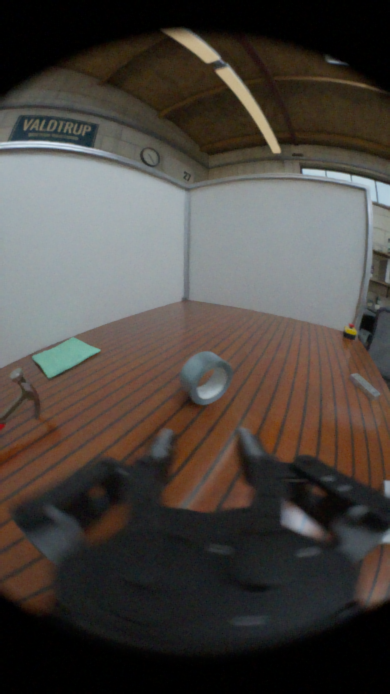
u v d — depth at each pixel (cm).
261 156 166.2
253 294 116.8
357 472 19.4
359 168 94.9
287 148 138.3
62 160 35.7
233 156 187.2
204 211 110.1
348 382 44.9
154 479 6.1
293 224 84.5
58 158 33.5
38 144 20.3
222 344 69.3
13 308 46.7
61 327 68.9
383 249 131.4
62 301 66.3
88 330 82.1
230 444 30.0
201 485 22.7
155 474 6.4
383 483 14.3
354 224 63.1
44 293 57.6
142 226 90.6
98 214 65.6
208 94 63.2
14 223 34.5
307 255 88.0
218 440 30.9
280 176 71.6
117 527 14.9
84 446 26.7
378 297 149.7
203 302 138.8
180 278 135.1
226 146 174.5
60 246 56.7
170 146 145.6
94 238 69.4
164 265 116.7
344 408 35.2
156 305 121.2
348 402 36.9
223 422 35.0
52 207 45.4
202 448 29.3
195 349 65.0
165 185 91.0
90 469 6.0
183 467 25.6
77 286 70.7
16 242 38.9
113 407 37.3
